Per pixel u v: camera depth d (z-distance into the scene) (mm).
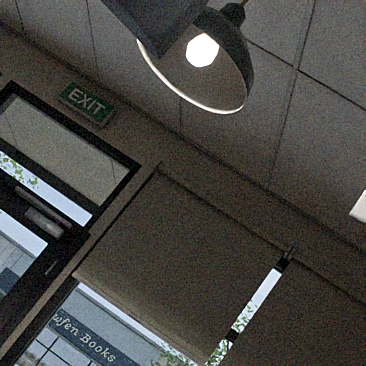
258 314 3939
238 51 1976
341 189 3753
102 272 4027
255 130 3833
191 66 2279
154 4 77
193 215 4181
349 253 4127
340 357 3843
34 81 4580
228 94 2230
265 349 3858
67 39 4356
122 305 3950
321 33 2903
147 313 3934
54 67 4625
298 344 3870
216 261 4065
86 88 4511
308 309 3957
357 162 3467
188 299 3970
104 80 4484
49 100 4522
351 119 3230
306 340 3882
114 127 4447
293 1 2856
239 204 4246
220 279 4022
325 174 3738
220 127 4044
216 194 4270
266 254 4090
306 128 3515
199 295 3980
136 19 75
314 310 3955
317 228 4189
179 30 98
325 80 3129
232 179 4312
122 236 4117
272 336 3888
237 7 2156
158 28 84
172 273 4030
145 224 4152
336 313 3948
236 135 4002
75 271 4027
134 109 4501
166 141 4411
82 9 3955
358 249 4127
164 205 4204
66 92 4490
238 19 2150
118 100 4527
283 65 3222
